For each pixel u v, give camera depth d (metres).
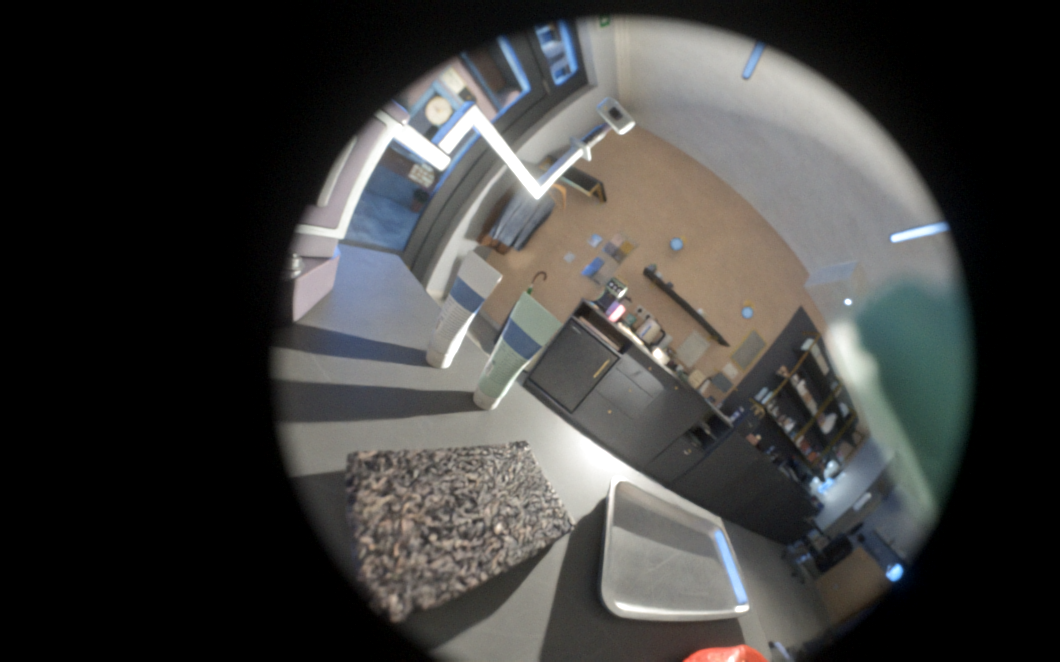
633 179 1.483
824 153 0.554
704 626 0.097
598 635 0.067
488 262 1.716
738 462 1.568
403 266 0.227
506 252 1.618
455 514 0.078
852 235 0.869
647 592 0.116
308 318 0.056
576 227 1.623
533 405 0.259
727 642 0.080
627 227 1.609
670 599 0.117
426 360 0.166
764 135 0.756
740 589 0.146
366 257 0.154
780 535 1.897
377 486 0.052
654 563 0.152
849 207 0.721
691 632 0.088
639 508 0.220
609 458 0.281
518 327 0.176
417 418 0.118
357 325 0.106
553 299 1.788
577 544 0.134
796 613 0.729
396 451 0.074
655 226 1.594
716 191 1.462
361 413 0.077
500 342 0.176
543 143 1.071
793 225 1.330
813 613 0.740
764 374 1.834
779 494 1.674
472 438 0.151
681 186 1.476
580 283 1.746
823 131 0.430
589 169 1.465
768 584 1.051
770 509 1.736
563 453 0.226
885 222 0.544
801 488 1.717
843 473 2.059
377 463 0.060
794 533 1.904
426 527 0.059
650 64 0.580
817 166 0.676
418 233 0.930
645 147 1.376
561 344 1.398
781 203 1.228
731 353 1.812
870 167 0.376
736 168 1.236
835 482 2.152
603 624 0.077
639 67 0.634
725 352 1.826
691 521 0.245
